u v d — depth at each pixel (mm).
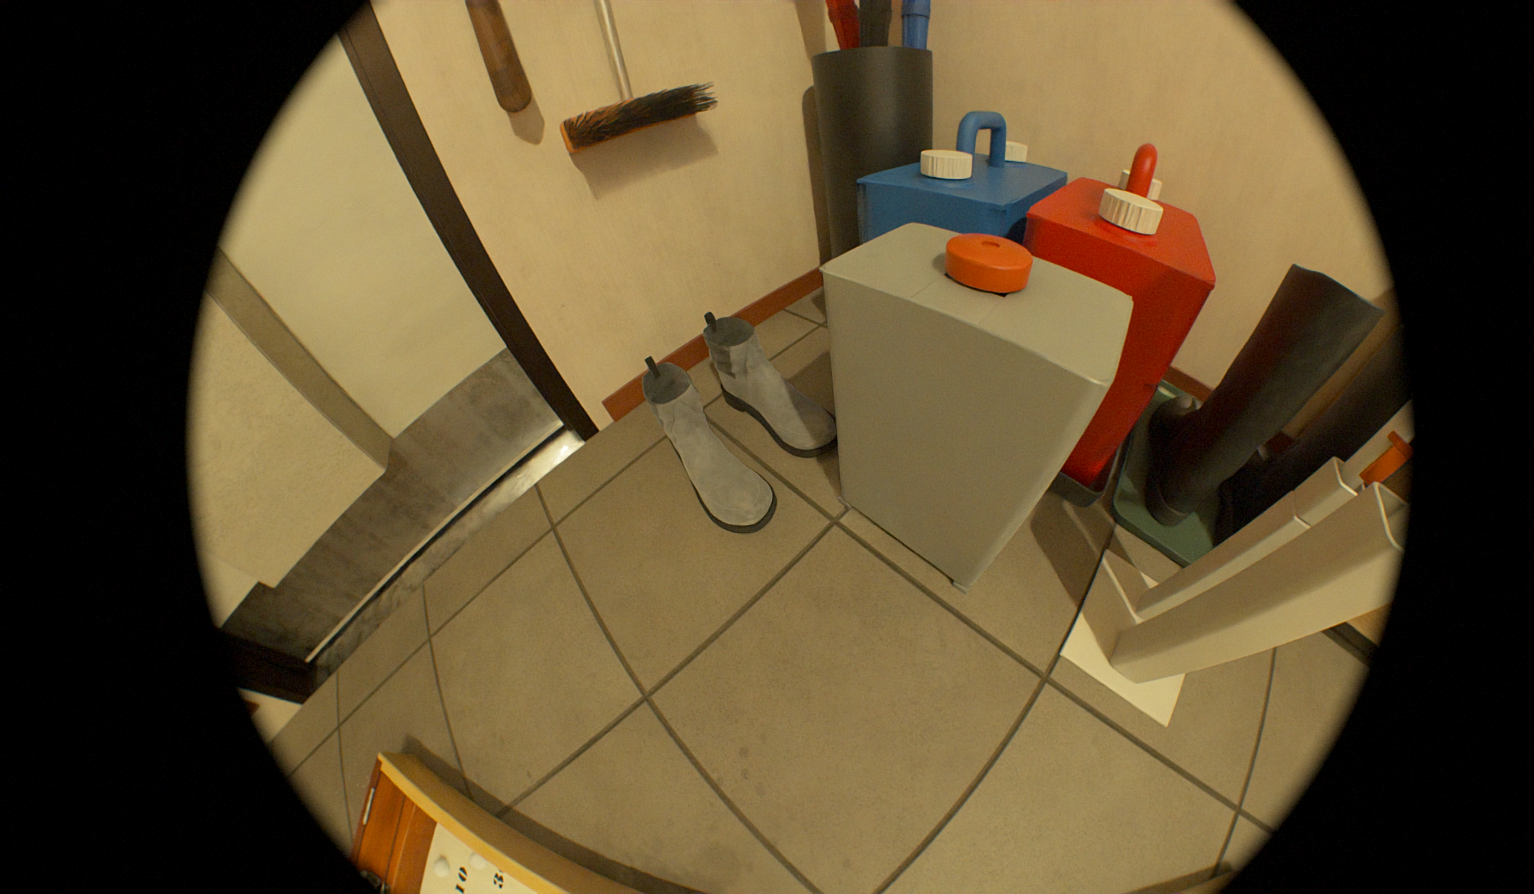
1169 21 180
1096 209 281
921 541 361
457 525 502
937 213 331
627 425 606
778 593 395
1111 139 345
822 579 399
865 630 356
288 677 250
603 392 577
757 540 441
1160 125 280
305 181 161
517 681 336
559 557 451
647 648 364
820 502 464
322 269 221
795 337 701
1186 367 450
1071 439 168
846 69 384
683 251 553
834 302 242
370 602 403
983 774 242
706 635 371
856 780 260
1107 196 226
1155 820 161
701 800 256
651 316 575
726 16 351
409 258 306
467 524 501
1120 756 214
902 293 200
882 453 317
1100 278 249
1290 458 220
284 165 134
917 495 315
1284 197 201
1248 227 262
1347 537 75
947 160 309
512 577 434
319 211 190
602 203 419
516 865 164
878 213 383
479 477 522
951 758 259
